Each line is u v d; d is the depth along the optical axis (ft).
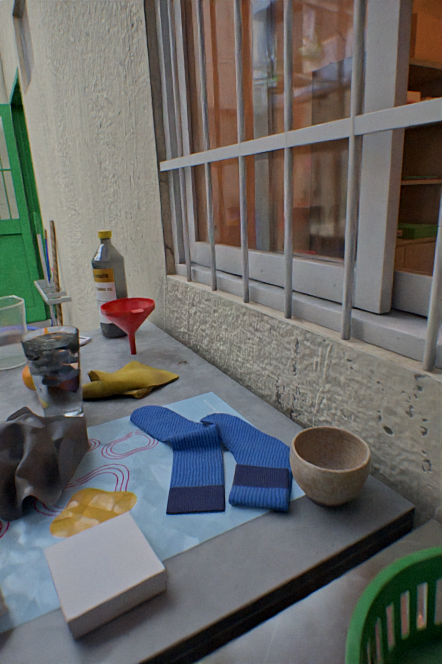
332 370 1.849
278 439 1.931
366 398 1.696
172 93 2.985
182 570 1.294
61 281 9.323
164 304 3.614
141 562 1.228
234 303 2.517
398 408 1.558
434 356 1.422
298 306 2.101
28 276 13.643
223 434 1.973
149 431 2.051
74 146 5.565
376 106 1.568
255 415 2.178
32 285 13.725
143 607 1.180
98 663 1.035
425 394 1.440
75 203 6.230
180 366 2.848
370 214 1.697
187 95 2.892
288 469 1.703
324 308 1.934
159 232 3.388
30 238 13.309
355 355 1.705
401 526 1.489
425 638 1.026
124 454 1.900
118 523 1.383
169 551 1.365
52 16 5.315
